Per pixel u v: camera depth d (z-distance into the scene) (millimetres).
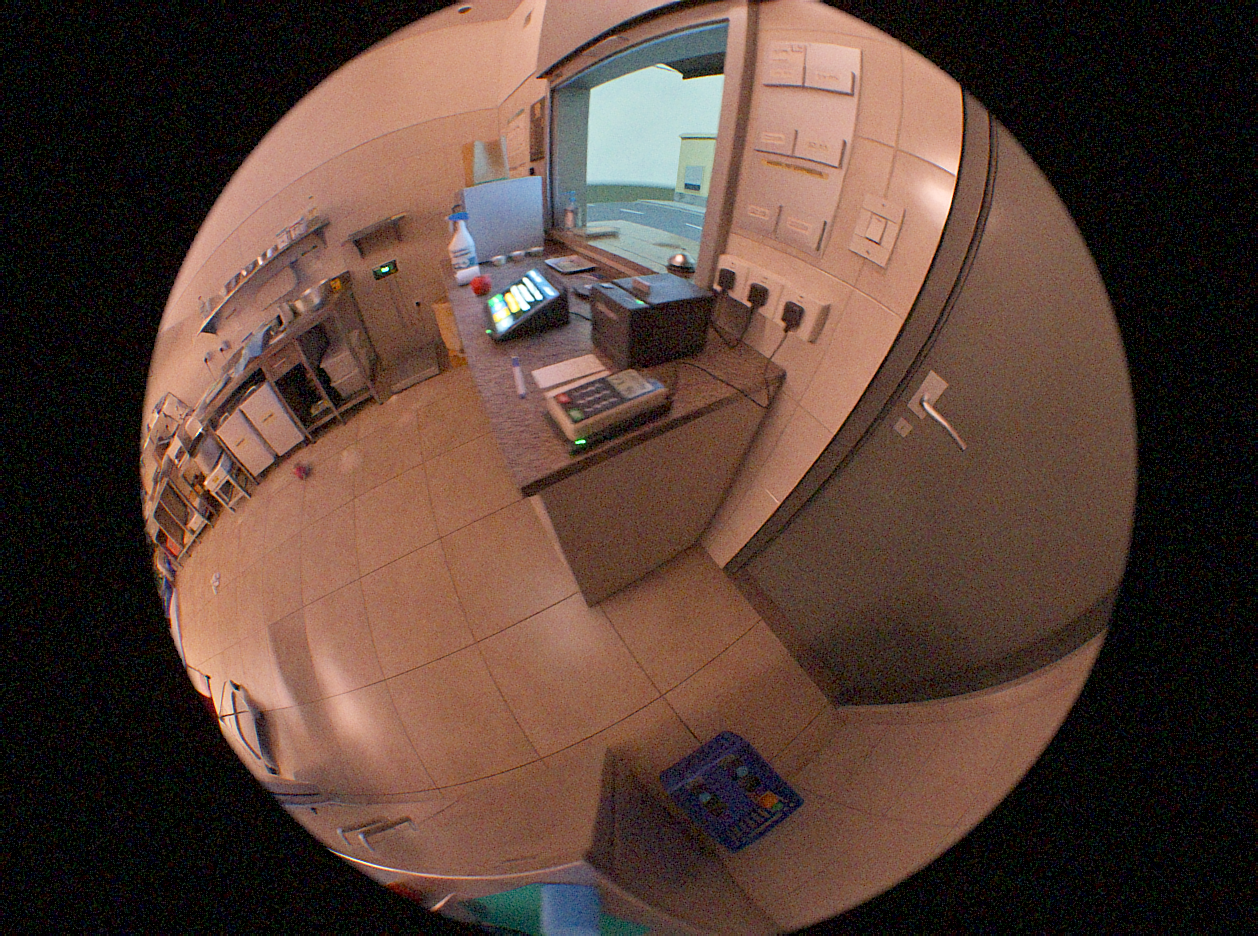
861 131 177
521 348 574
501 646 960
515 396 481
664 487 655
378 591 990
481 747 687
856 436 533
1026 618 207
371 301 1562
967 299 251
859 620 733
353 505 1228
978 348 270
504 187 794
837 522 721
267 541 928
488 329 581
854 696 759
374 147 658
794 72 145
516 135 988
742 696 894
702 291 502
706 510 1008
